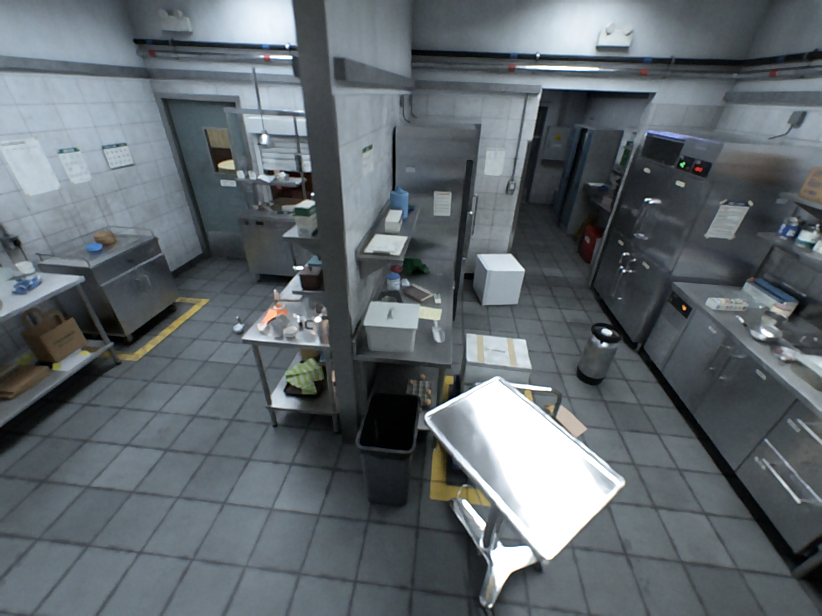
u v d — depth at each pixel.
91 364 3.141
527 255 5.661
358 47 1.699
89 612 1.693
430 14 3.416
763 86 3.137
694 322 2.780
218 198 4.668
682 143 3.183
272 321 2.183
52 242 3.125
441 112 3.838
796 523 1.912
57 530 1.990
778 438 2.044
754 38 3.276
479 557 1.947
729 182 2.674
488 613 1.687
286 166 4.225
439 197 3.041
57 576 1.809
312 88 1.383
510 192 4.200
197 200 4.713
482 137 3.924
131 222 3.883
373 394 2.189
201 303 4.070
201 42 3.681
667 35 3.324
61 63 3.042
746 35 3.270
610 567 1.931
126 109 3.719
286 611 1.719
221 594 1.767
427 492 2.250
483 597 1.711
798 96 2.758
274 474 2.316
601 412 2.880
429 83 3.668
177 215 4.532
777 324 2.454
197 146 4.344
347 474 2.334
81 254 3.095
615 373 3.296
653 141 3.567
